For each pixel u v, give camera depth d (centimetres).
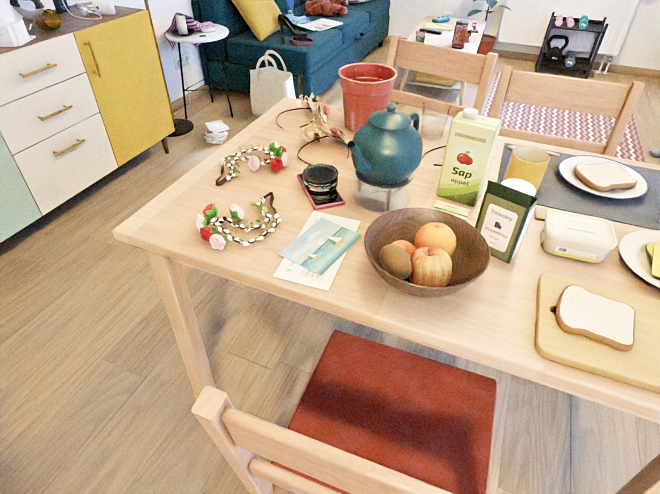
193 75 326.3
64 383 148.0
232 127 298.5
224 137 280.3
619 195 101.6
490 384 98.6
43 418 138.5
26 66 172.9
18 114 174.8
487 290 80.3
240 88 327.2
